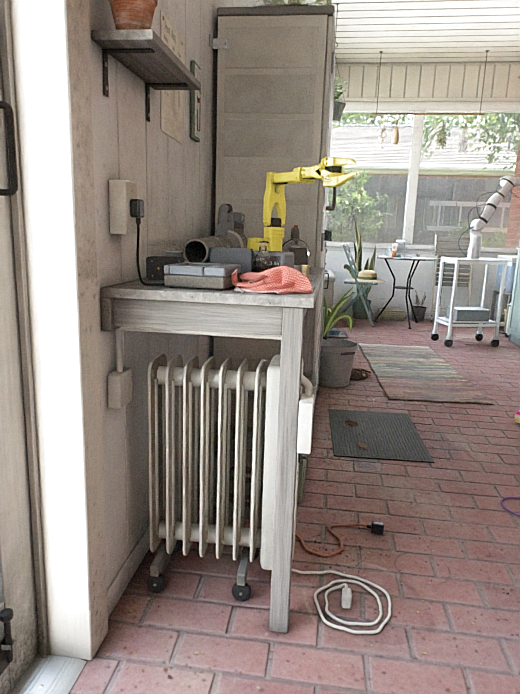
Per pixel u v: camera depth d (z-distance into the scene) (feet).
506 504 6.336
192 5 5.618
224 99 6.636
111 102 3.801
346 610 4.463
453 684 3.771
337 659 3.949
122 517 4.505
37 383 3.456
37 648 3.830
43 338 3.385
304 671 3.831
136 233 4.070
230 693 3.631
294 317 3.656
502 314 19.818
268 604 4.505
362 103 18.974
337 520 5.857
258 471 4.463
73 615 3.795
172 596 4.567
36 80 3.059
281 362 3.734
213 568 4.955
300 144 6.622
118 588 4.462
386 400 10.151
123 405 4.089
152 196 4.754
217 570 4.928
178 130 5.363
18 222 3.201
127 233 3.894
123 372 4.076
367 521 5.850
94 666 3.818
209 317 3.763
